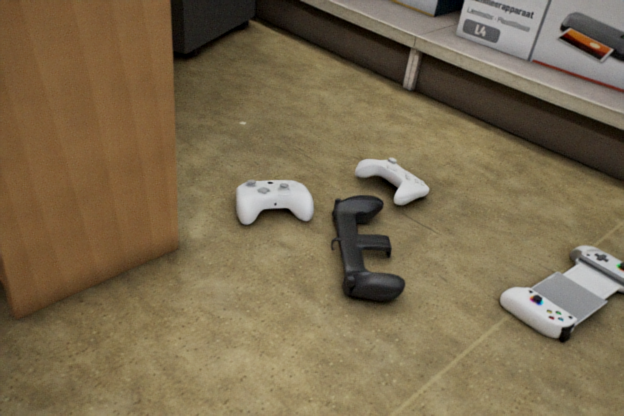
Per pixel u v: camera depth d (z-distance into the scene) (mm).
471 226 1263
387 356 951
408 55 1768
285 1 2040
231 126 1503
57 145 842
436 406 887
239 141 1448
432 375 932
